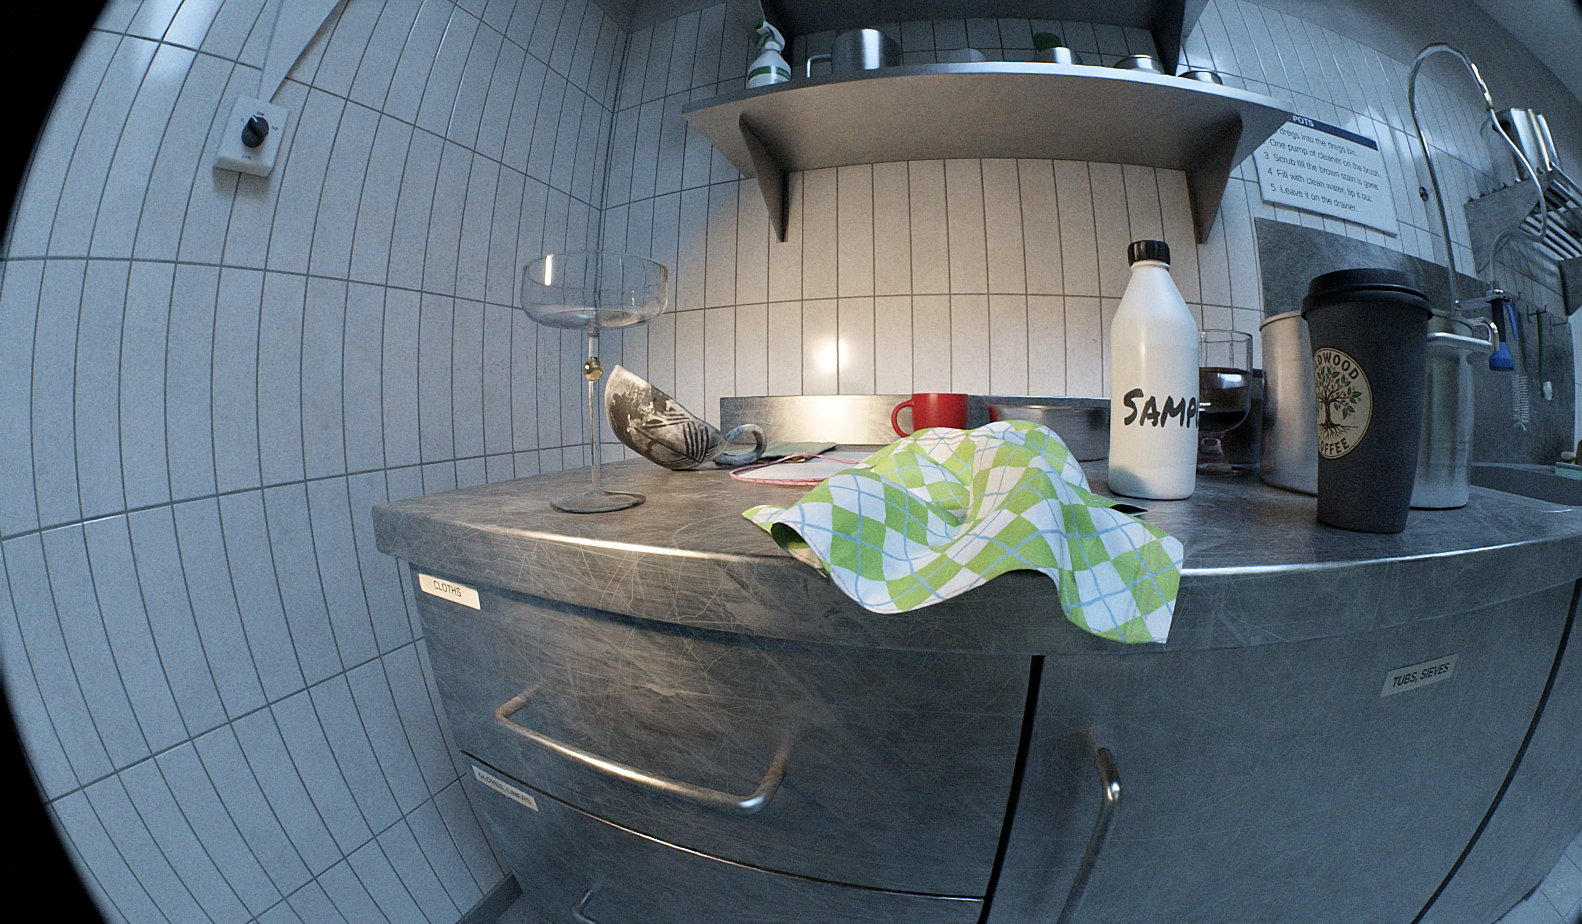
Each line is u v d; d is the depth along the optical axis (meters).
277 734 0.308
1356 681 0.172
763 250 0.915
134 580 0.150
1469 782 0.134
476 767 0.329
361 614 0.485
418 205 0.539
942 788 0.231
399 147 0.473
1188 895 0.204
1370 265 0.624
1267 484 0.383
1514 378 0.495
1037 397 0.815
